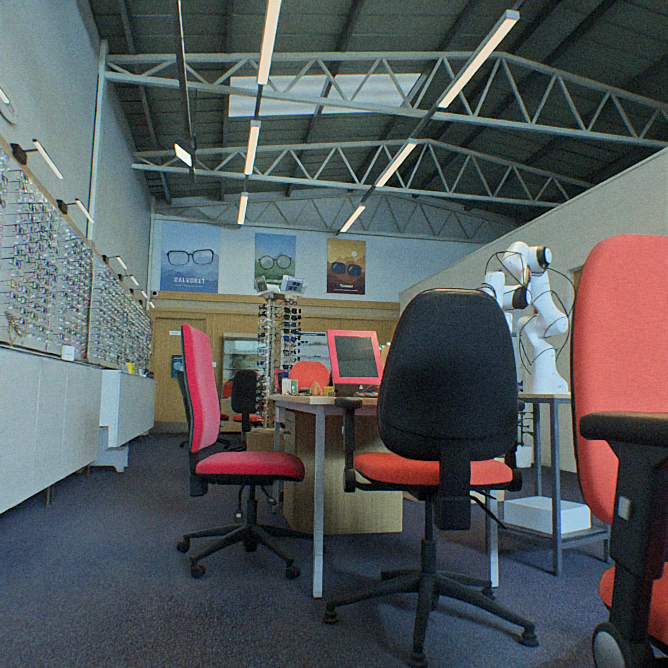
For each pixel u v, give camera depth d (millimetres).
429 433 1646
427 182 10801
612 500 853
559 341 5971
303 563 2487
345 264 11167
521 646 1682
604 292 942
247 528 2514
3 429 2629
